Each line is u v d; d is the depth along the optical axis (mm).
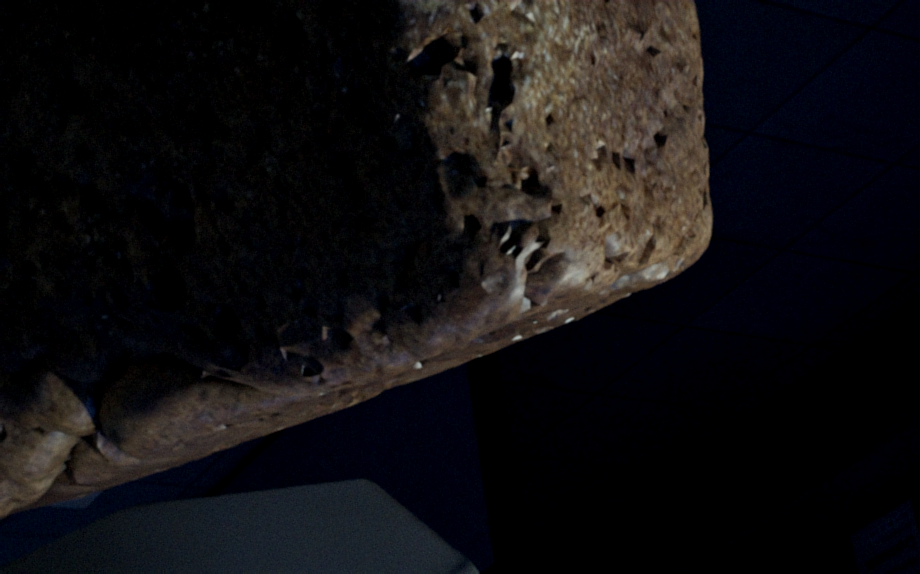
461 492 2326
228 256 282
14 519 2912
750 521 2787
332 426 2615
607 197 276
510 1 267
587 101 275
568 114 272
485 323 273
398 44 264
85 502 591
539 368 2698
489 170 267
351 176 272
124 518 168
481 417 2325
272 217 277
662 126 293
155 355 293
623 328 2626
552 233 269
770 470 3105
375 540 175
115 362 296
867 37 2113
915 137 2300
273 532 172
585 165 273
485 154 267
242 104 276
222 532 169
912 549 2656
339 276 275
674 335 2662
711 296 2578
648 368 2739
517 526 2277
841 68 2158
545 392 2765
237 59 276
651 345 2679
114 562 161
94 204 292
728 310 2618
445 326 272
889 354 2794
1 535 2956
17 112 293
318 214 274
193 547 166
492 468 2296
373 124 269
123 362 296
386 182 269
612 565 3329
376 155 269
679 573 2905
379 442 2505
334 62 269
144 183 286
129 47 283
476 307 270
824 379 2840
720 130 2235
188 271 285
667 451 2993
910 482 2675
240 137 278
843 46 2122
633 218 284
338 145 271
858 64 2155
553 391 2765
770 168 2320
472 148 266
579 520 3187
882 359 2805
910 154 2332
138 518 168
